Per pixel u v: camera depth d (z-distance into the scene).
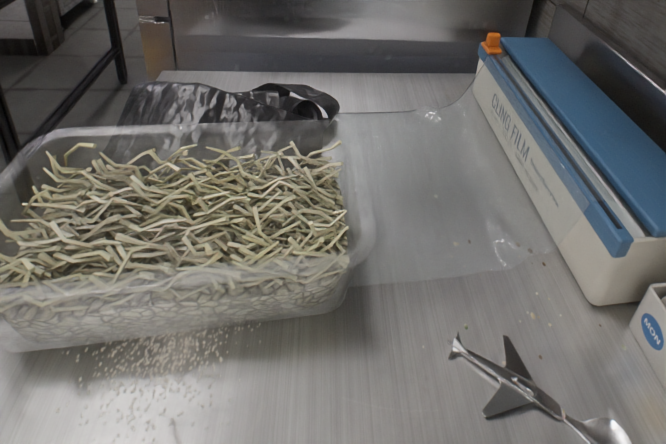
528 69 0.598
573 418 0.323
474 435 0.308
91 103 1.851
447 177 0.541
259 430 0.298
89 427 0.289
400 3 0.776
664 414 0.330
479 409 0.322
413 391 0.329
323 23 0.770
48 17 2.142
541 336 0.375
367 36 0.794
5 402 0.294
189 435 0.292
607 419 0.318
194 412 0.304
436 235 0.461
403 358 0.349
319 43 0.786
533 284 0.420
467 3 0.796
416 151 0.580
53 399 0.300
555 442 0.308
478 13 0.808
